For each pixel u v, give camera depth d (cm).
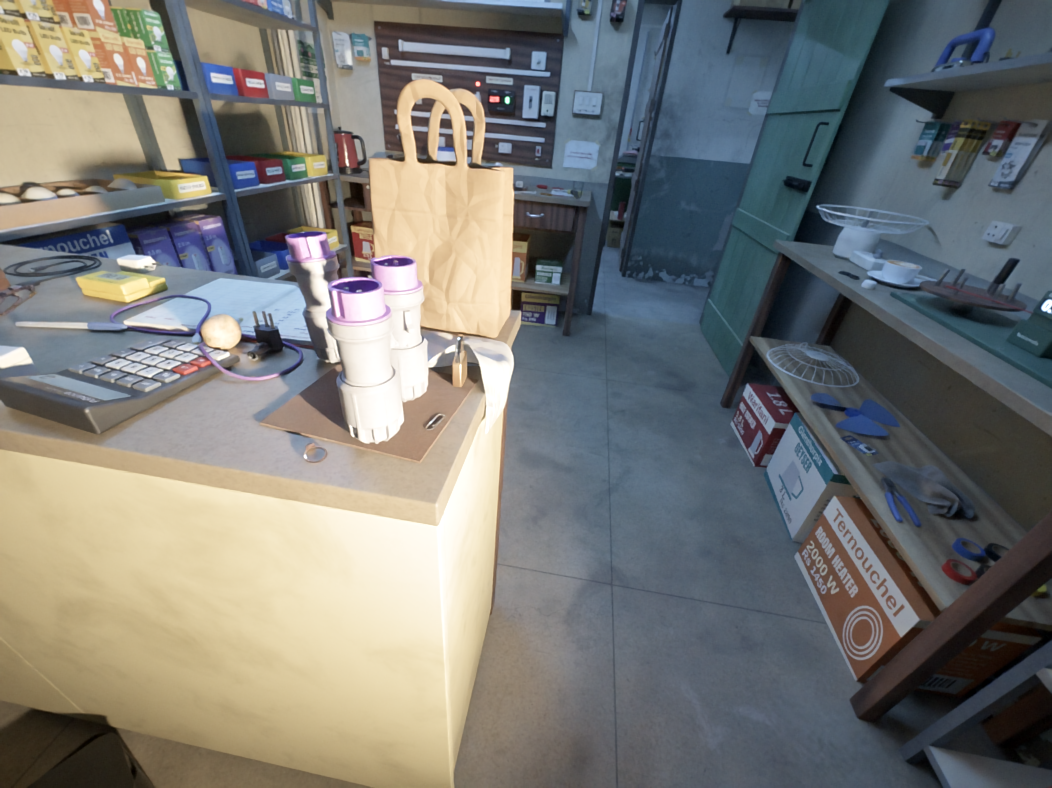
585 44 242.4
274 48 213.5
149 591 56.3
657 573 138.9
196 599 55.5
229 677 67.7
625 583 135.0
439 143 276.3
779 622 127.8
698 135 349.2
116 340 59.7
